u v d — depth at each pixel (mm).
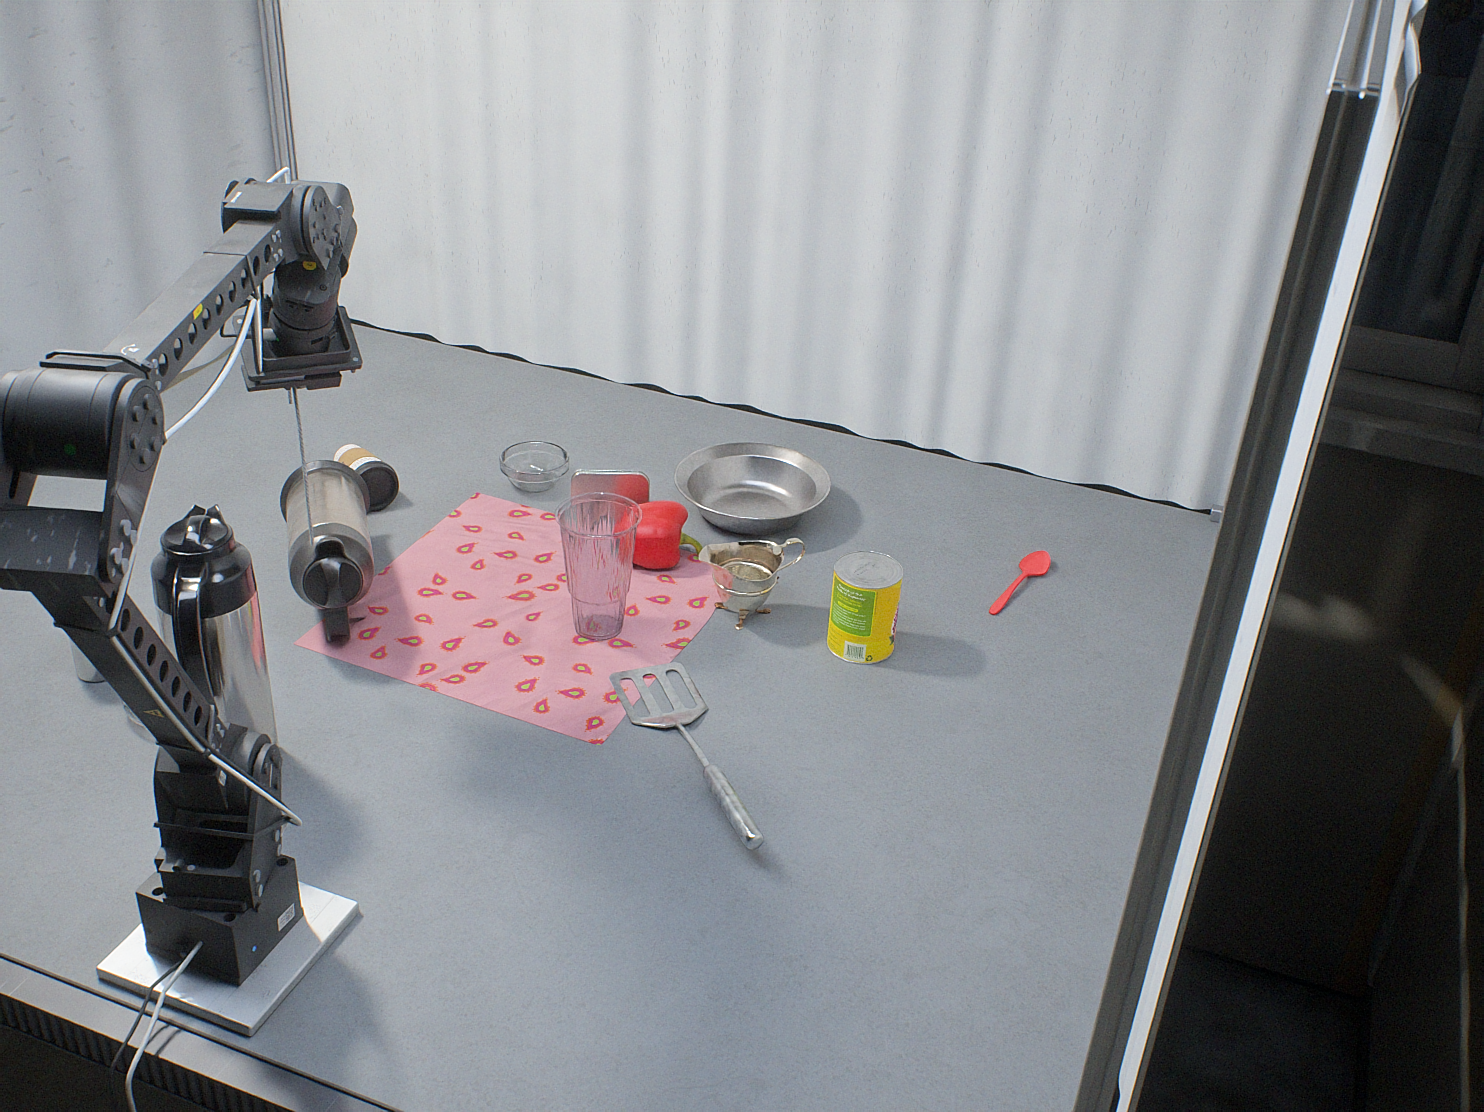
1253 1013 2431
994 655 1735
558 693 1635
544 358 2323
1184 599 1854
